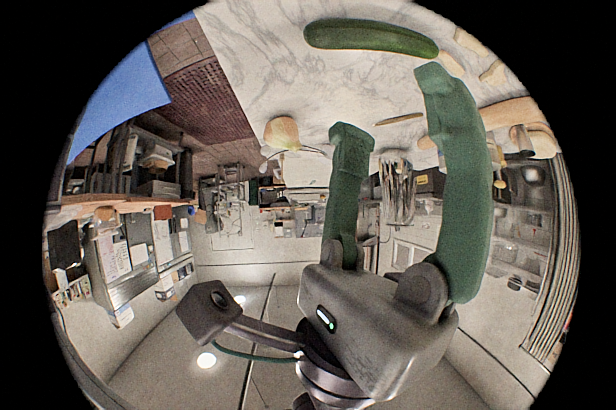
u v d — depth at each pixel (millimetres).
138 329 1942
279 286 5284
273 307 4025
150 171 1057
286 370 2126
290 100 221
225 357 2252
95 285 880
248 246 4980
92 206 293
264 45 80
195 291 59
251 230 4870
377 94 187
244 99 196
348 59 112
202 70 459
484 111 91
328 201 111
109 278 1032
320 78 160
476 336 1297
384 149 457
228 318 64
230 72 117
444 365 1663
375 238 4658
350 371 51
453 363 1578
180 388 1343
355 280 79
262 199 4715
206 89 679
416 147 390
